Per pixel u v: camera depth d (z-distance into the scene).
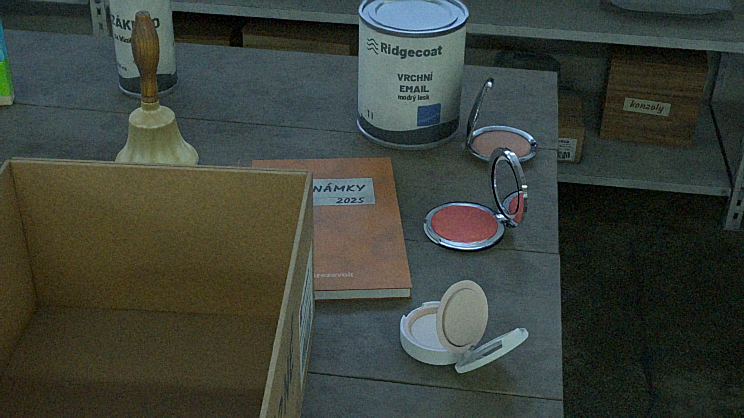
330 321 0.837
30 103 1.135
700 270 2.445
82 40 1.274
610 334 2.245
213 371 0.779
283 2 2.464
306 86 1.182
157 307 0.833
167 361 0.787
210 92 1.165
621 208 2.660
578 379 2.125
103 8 2.492
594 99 2.902
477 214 0.959
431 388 0.775
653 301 2.344
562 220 2.609
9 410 0.741
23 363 0.782
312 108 1.138
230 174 0.760
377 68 1.030
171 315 0.832
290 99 1.155
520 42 2.927
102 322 0.823
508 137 1.078
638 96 2.632
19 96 1.149
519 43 2.929
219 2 2.457
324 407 0.756
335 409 0.754
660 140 2.685
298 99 1.155
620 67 2.600
